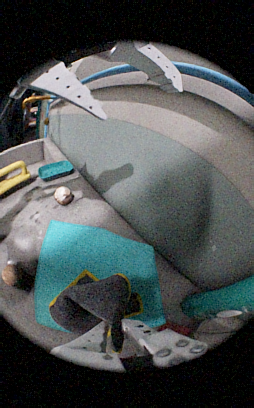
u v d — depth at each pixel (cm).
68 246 16.7
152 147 14.5
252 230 7.1
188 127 9.7
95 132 21.3
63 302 6.6
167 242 19.9
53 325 5.1
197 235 14.7
